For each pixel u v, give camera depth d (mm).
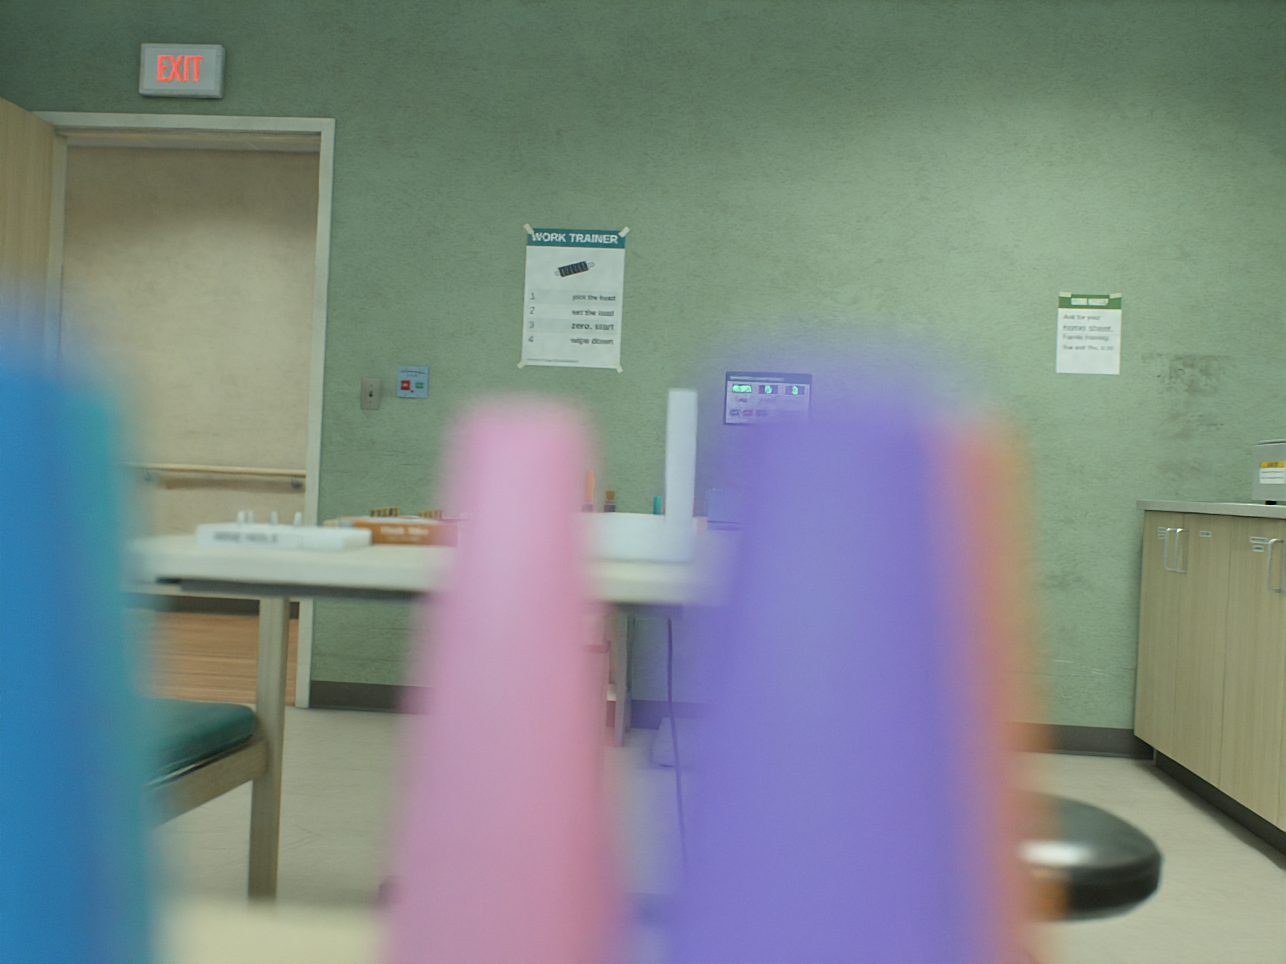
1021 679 275
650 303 4657
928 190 4580
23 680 147
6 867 143
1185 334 4509
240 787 3547
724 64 4637
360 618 4738
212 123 4774
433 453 4718
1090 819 1547
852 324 4600
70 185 7533
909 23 4586
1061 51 4544
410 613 4723
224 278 7459
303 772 3752
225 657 5858
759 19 4628
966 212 4569
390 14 4734
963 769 155
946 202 4575
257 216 7444
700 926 153
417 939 310
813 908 148
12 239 4572
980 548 270
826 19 4609
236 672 5460
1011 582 275
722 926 151
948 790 153
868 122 4597
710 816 154
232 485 7452
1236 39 4498
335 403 4747
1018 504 4553
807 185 4613
